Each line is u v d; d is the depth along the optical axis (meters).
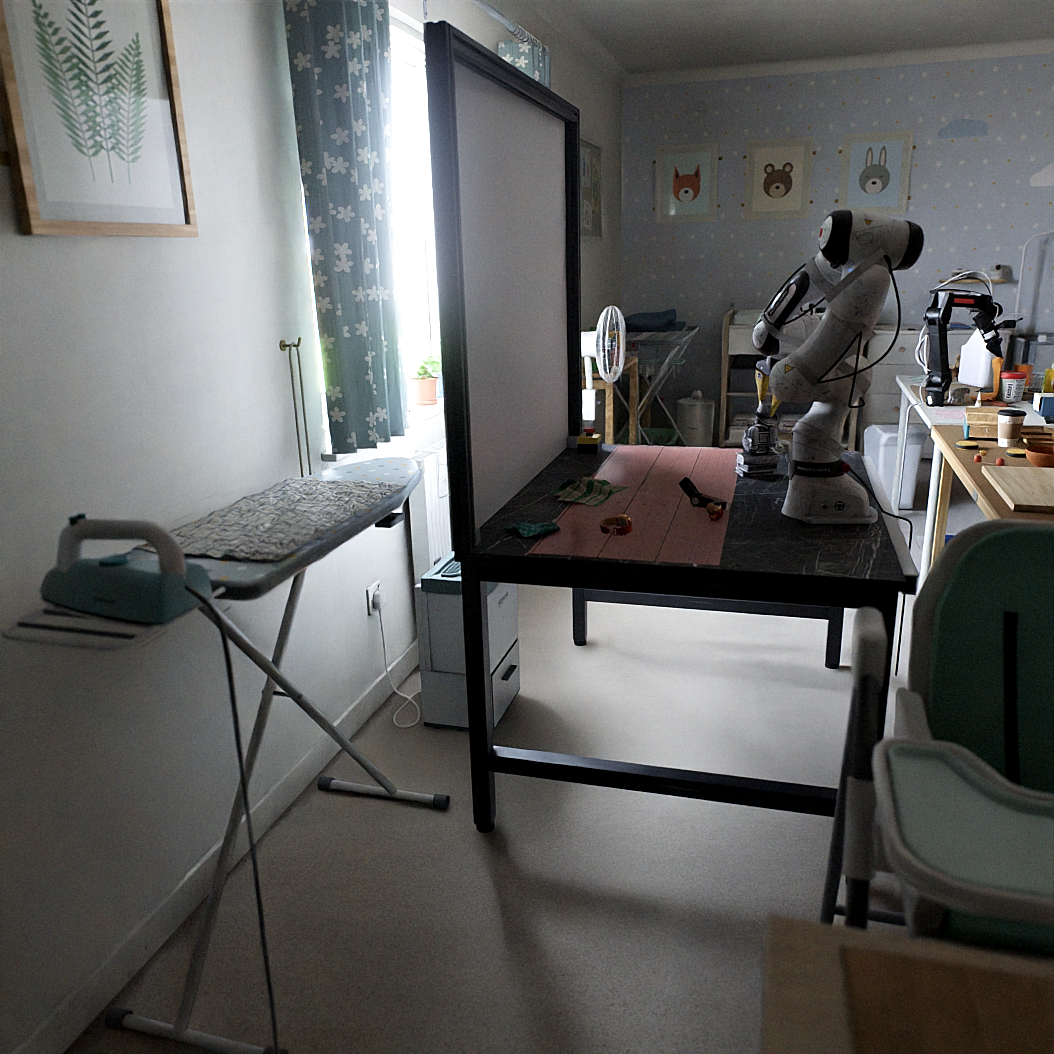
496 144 2.137
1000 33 5.074
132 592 1.290
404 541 3.003
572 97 4.780
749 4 4.313
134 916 1.817
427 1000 1.727
